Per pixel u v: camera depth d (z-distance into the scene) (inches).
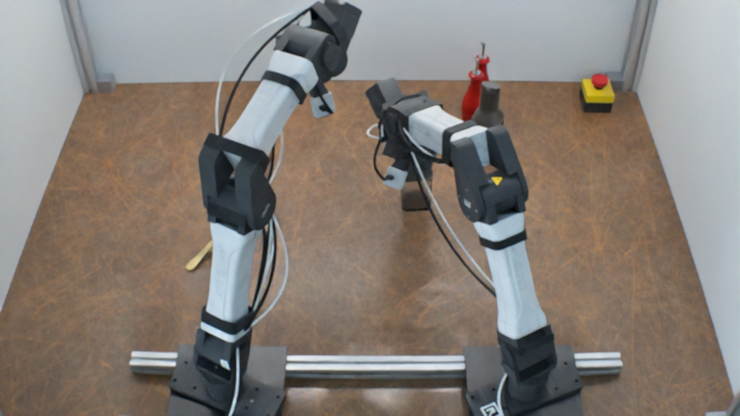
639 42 76.77
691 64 65.14
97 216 69.06
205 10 76.39
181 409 54.21
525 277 50.28
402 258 65.59
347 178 72.10
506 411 53.54
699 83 63.48
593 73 80.98
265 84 47.71
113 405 55.92
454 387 57.06
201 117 78.23
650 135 75.93
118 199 70.50
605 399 55.98
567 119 77.58
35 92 68.91
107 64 80.68
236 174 45.30
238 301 50.44
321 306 62.27
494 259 50.47
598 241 66.58
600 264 64.83
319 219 68.67
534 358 51.30
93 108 79.54
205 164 46.10
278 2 75.82
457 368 56.79
